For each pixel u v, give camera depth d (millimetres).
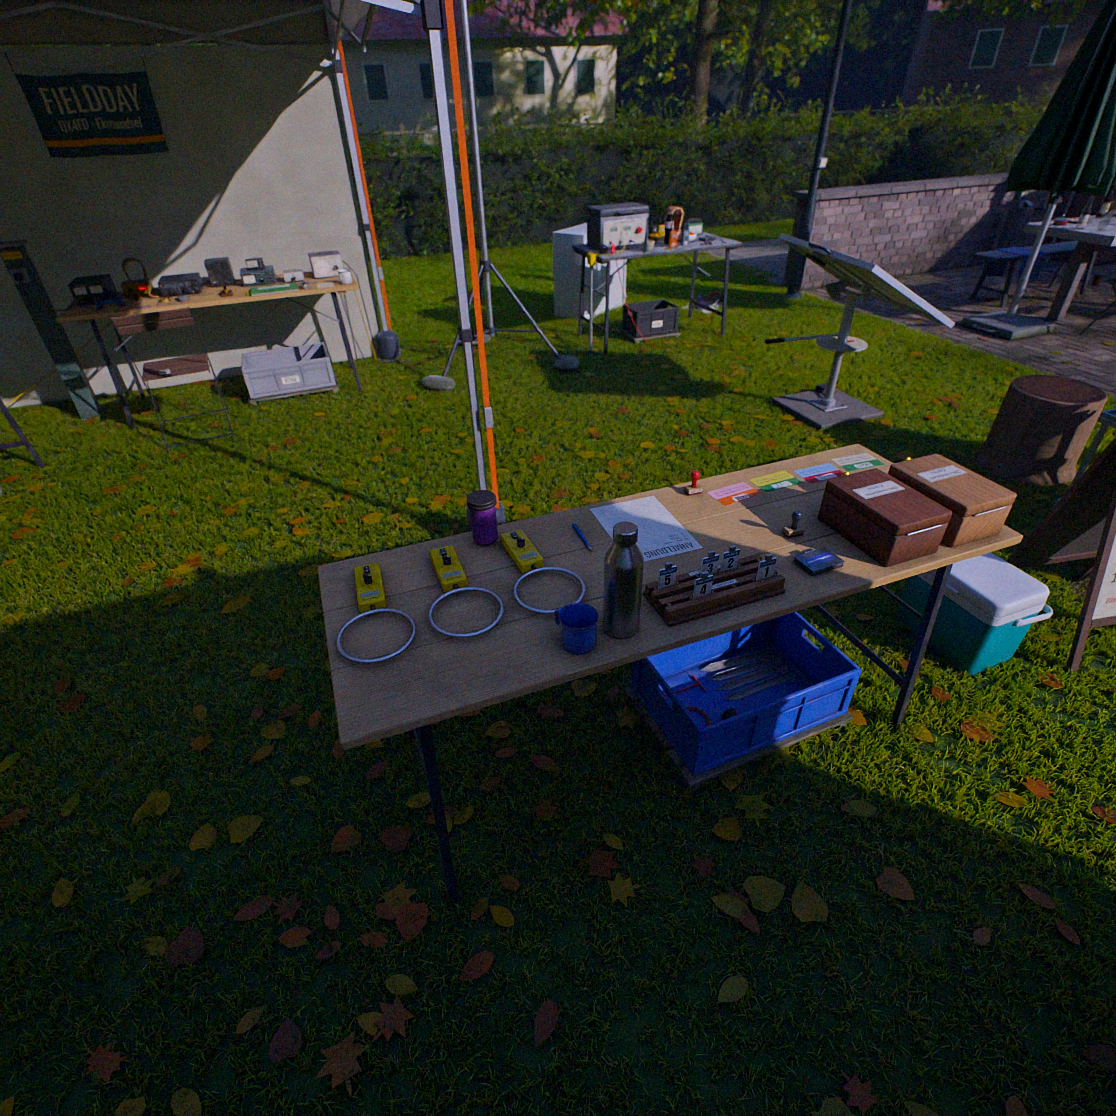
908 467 1768
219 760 2083
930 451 3667
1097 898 1665
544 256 8600
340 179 4589
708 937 1596
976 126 10676
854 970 1545
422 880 1755
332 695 2282
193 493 3534
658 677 1989
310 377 4656
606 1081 1385
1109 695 2213
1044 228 5069
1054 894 1655
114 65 3866
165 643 2538
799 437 3887
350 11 3446
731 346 5381
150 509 3367
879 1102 1332
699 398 4431
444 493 3492
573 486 3467
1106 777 1933
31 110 3807
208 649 2521
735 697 2174
